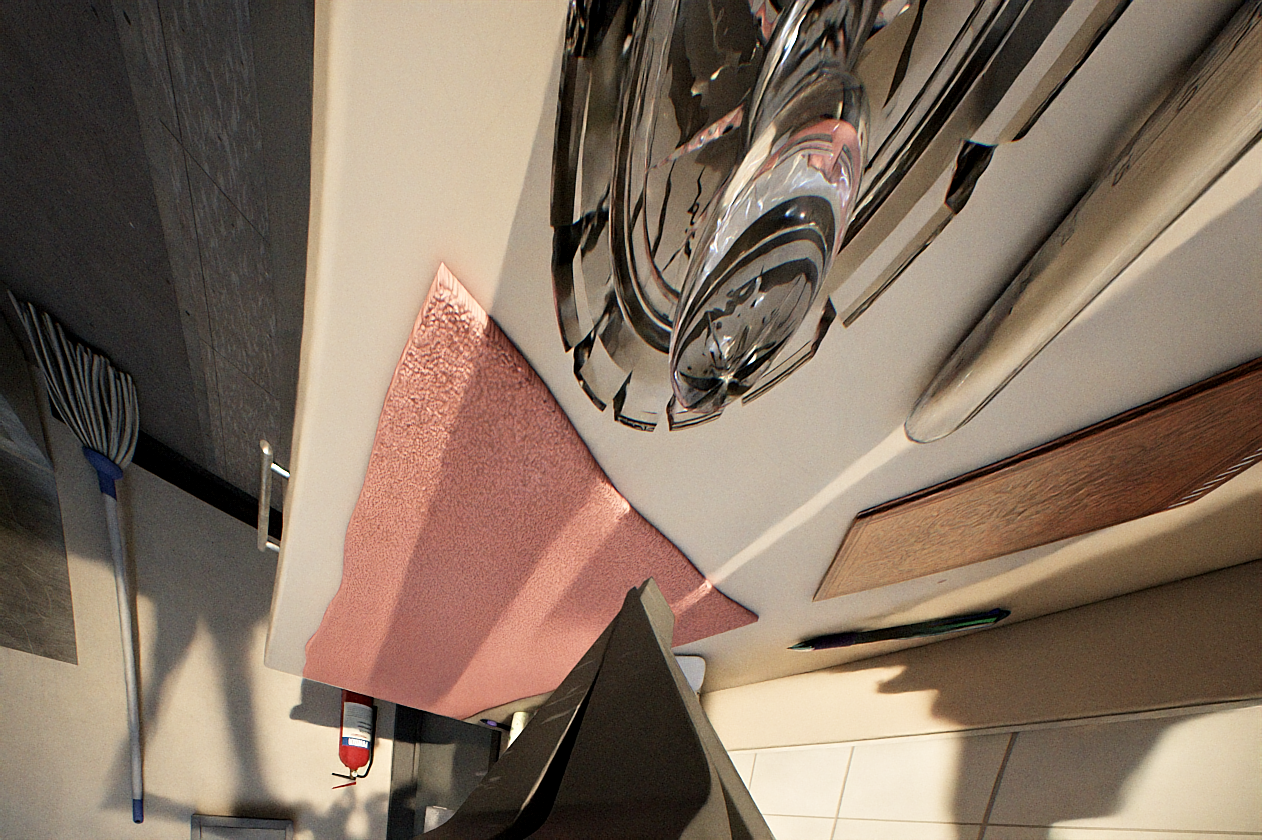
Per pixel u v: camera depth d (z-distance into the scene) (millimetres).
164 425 1262
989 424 221
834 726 476
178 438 1293
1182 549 313
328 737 1736
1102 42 141
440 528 297
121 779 1358
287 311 526
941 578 327
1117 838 354
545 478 245
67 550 1241
